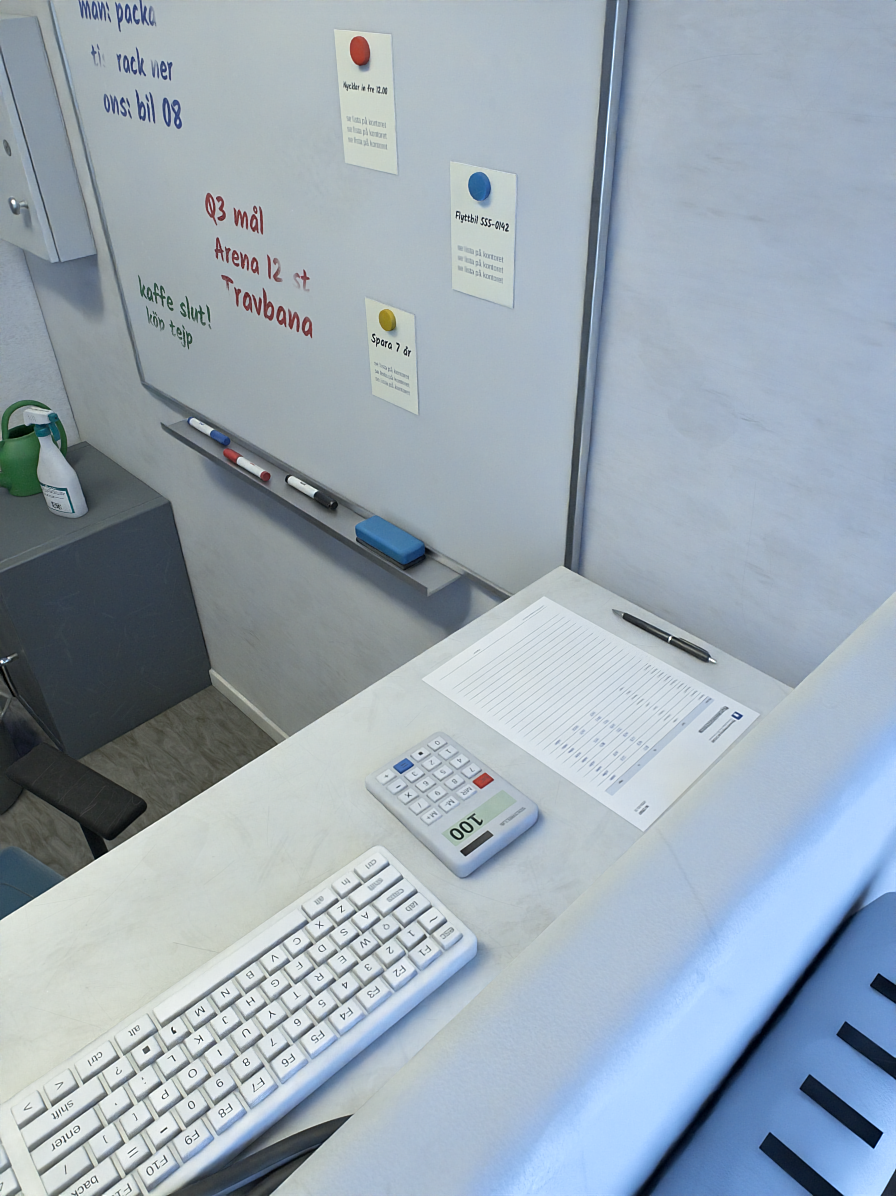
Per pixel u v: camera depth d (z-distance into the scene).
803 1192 0.128
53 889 0.771
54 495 2.090
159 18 1.319
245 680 2.370
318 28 1.090
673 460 1.003
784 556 0.952
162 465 2.126
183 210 1.511
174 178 1.486
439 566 1.396
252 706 2.403
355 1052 0.648
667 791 0.846
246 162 1.319
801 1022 0.149
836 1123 0.134
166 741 2.384
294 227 1.304
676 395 0.961
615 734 0.906
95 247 1.855
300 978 0.683
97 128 1.602
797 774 0.120
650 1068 0.098
